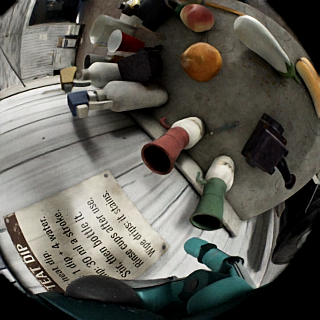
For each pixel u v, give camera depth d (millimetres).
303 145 68
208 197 159
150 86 273
